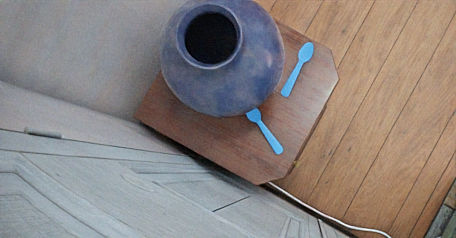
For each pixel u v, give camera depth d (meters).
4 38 0.561
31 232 0.267
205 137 1.062
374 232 1.568
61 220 0.316
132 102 1.175
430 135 1.580
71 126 0.653
